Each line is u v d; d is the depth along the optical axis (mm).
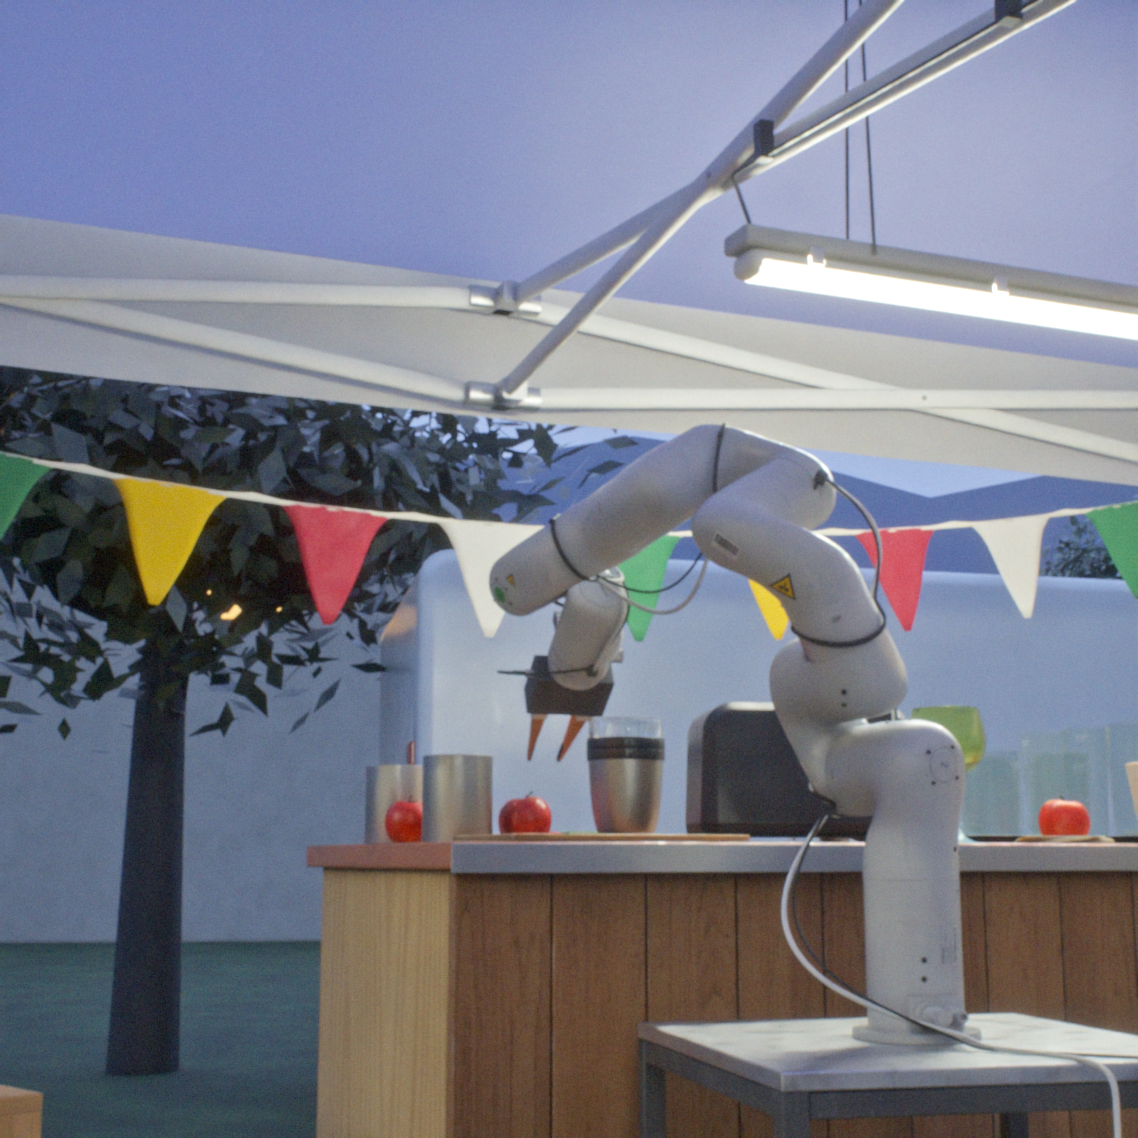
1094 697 6474
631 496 1785
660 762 2263
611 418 3542
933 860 1656
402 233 3289
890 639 1686
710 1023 1825
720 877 1990
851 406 3708
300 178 3108
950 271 2602
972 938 2110
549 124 3048
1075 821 2296
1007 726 6390
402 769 2354
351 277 3368
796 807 2116
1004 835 2368
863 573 6400
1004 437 3919
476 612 3367
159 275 3221
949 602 6429
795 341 3746
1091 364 4047
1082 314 2695
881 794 1675
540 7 2792
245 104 2913
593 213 3296
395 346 3376
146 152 2998
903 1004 1635
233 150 3020
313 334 3313
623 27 2861
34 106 2855
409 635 6390
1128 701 6497
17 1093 1457
